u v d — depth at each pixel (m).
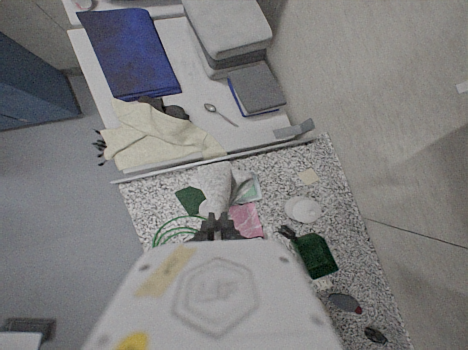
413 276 0.366
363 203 0.421
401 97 0.264
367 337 0.490
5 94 0.866
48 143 1.254
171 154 0.500
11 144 1.226
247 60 0.471
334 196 0.500
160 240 0.440
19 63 0.914
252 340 0.056
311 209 0.408
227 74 0.514
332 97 0.388
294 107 0.544
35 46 1.002
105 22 0.473
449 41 0.199
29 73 0.951
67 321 1.214
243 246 0.108
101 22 0.470
